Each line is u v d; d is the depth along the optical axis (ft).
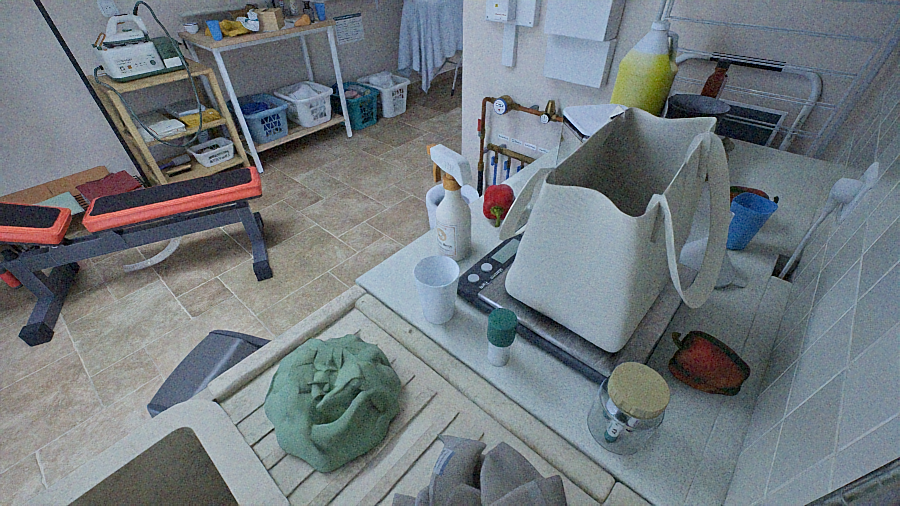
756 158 3.473
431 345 1.988
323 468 1.533
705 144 1.589
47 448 4.510
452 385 1.856
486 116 6.637
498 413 1.711
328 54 10.993
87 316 6.034
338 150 10.324
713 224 1.719
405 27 11.630
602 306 1.626
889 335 1.002
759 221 2.312
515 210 1.663
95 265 6.944
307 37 10.351
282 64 10.173
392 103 11.712
